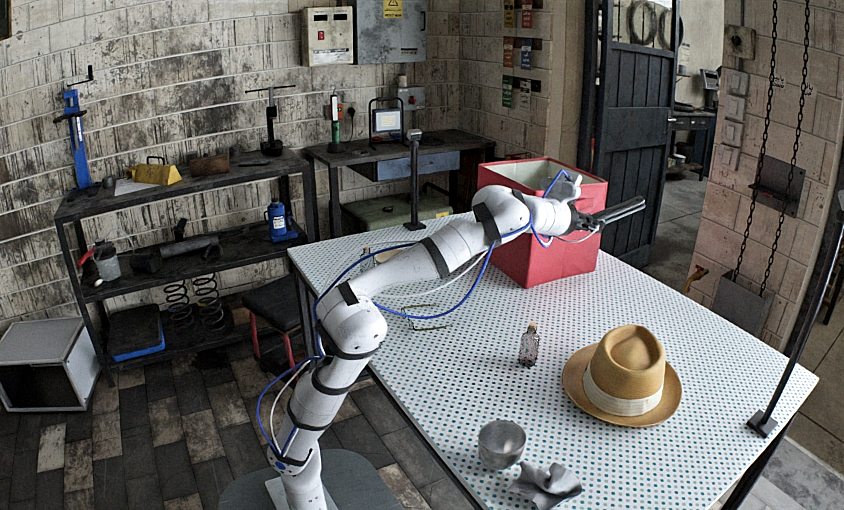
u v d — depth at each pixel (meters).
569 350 1.081
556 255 1.329
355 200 2.784
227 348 2.353
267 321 1.887
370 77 2.521
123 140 2.028
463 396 0.954
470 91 2.709
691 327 1.139
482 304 1.268
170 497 1.500
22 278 1.976
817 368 2.000
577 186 0.911
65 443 1.650
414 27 2.377
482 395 0.956
